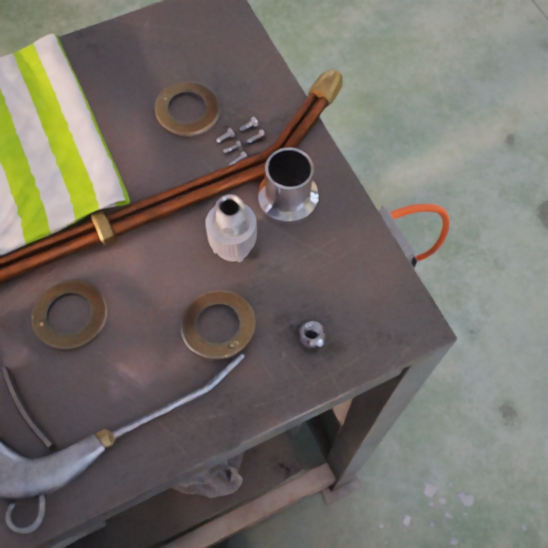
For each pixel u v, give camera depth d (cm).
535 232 151.7
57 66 66.1
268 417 54.4
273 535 126.1
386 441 133.2
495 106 164.8
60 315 57.3
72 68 67.3
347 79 167.0
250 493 114.3
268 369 55.9
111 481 52.2
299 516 127.5
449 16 175.5
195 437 53.7
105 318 56.9
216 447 53.4
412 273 59.5
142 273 59.0
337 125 161.7
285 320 57.6
